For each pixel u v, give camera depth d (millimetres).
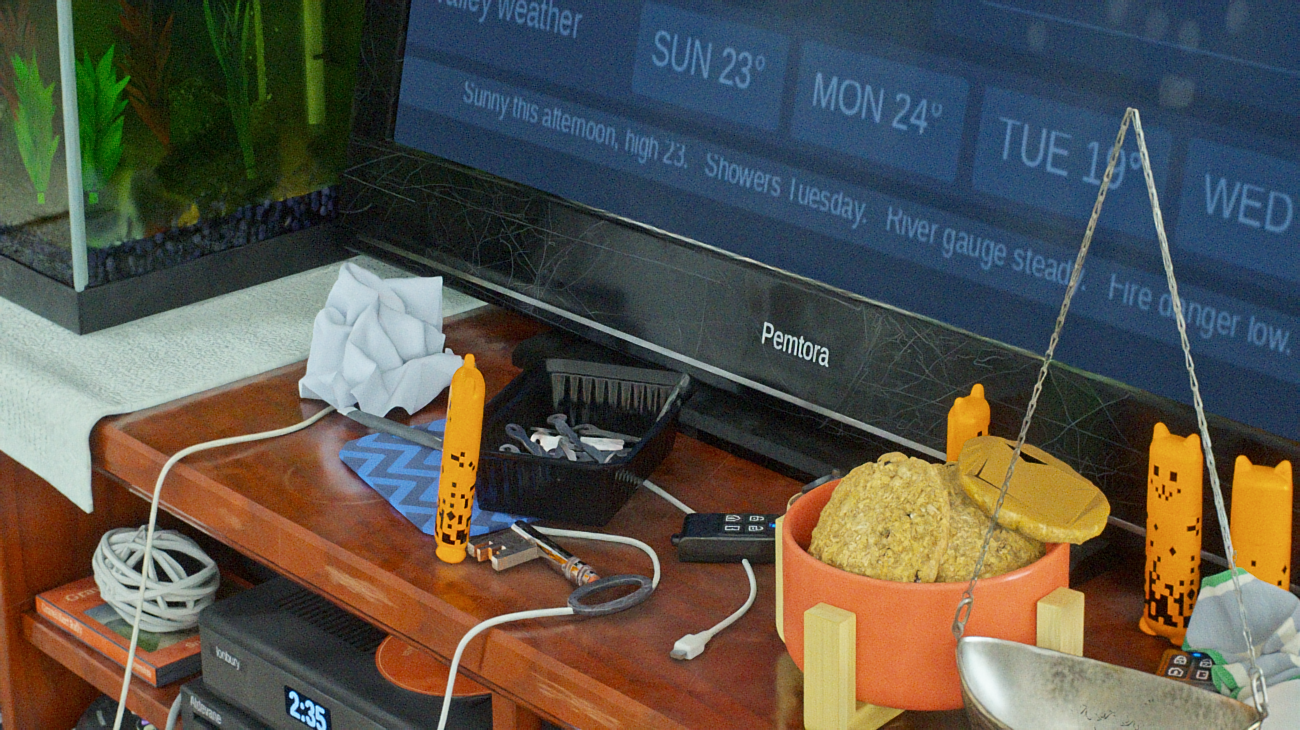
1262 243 1558
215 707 1891
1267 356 1554
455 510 1676
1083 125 1654
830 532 1487
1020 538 1485
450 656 1635
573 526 1735
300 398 1951
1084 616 1597
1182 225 1599
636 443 1744
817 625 1441
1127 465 1618
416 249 2112
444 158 2098
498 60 2055
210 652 1880
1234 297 1571
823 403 1798
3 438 2016
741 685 1528
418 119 2123
